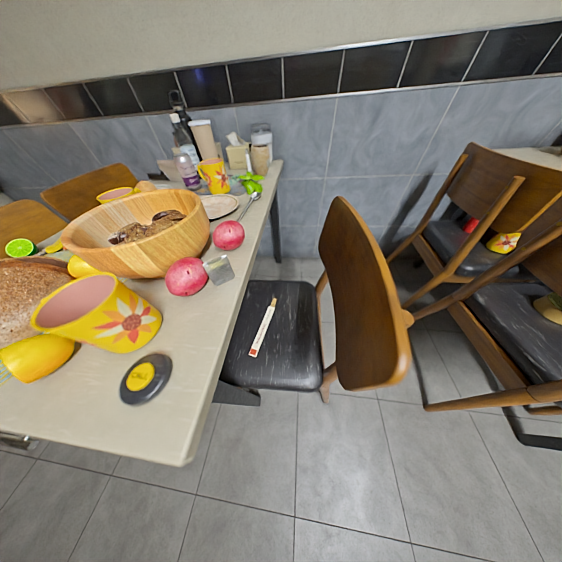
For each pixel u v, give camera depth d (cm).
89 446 18.2
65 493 64.5
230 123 81.2
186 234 29.3
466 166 67.2
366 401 77.0
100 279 22.6
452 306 67.5
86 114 84.8
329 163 89.5
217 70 68.6
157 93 75.9
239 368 48.3
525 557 49.9
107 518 59.9
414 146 80.2
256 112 77.1
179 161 58.5
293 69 66.2
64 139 94.8
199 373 22.2
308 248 137.6
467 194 66.1
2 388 22.7
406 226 112.7
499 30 55.1
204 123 61.5
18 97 82.6
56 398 21.4
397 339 17.5
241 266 35.7
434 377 81.4
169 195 39.5
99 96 78.9
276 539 54.8
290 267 139.1
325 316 107.1
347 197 102.3
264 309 60.8
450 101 68.1
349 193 100.3
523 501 56.4
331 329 101.1
